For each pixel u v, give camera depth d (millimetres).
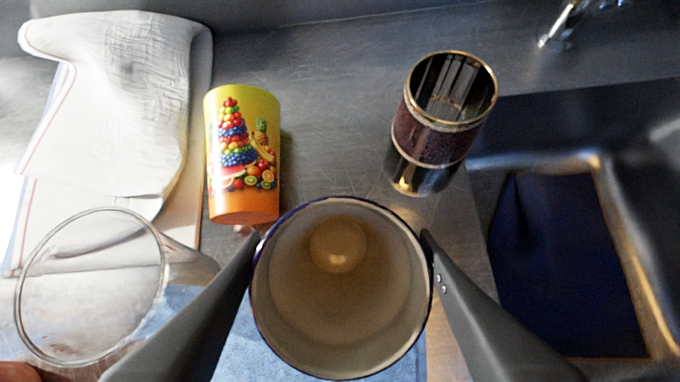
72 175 358
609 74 368
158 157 355
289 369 279
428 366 276
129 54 361
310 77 395
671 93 379
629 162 463
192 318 95
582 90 371
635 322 423
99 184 351
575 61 377
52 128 383
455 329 107
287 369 279
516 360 80
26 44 366
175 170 346
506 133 454
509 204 480
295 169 351
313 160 354
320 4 402
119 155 363
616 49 379
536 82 370
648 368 403
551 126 446
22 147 386
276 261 159
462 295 105
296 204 337
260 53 414
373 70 392
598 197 481
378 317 162
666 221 418
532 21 403
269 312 141
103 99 387
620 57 375
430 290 131
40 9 377
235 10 400
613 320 426
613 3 337
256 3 393
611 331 421
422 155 235
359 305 178
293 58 407
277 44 417
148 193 322
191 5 389
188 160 362
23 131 394
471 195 327
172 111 368
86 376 291
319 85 389
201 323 94
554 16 363
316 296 185
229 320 110
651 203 436
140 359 81
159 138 357
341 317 171
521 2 415
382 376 272
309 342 149
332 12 415
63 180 357
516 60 383
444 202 327
